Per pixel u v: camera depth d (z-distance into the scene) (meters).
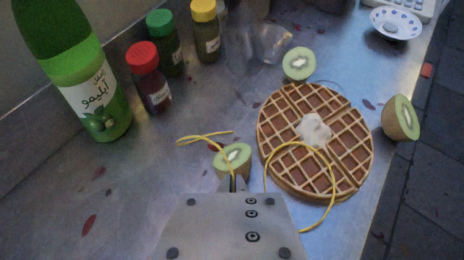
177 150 0.357
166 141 0.367
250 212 0.143
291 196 0.311
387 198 1.205
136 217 0.305
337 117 0.363
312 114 0.340
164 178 0.333
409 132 0.319
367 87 0.407
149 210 0.310
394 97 0.331
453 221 1.131
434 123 1.436
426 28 0.487
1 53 0.314
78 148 0.367
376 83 0.411
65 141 0.372
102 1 0.394
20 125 0.312
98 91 0.308
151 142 0.367
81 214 0.311
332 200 0.287
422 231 1.114
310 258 0.271
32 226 0.305
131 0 0.435
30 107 0.313
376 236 1.111
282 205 0.151
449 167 1.279
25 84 0.350
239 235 0.123
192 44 0.495
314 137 0.326
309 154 0.323
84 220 0.306
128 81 0.426
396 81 0.412
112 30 0.427
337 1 0.503
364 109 0.382
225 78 0.436
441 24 1.953
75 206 0.317
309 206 0.303
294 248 0.113
